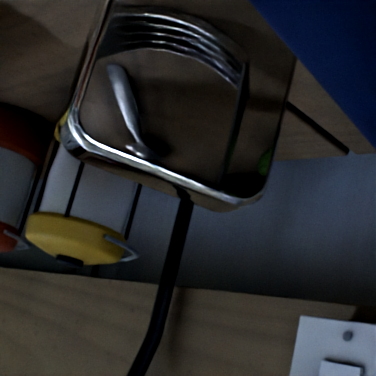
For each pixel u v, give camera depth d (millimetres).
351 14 115
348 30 118
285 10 114
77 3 395
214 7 275
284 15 116
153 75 257
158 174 252
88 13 403
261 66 280
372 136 158
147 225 764
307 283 581
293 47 128
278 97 281
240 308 534
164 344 577
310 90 431
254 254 636
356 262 555
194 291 576
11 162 593
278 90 281
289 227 619
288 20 117
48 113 595
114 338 625
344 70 129
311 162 630
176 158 255
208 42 271
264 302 519
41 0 402
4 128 589
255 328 516
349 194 586
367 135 160
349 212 579
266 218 643
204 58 268
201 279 672
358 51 123
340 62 127
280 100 281
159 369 570
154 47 260
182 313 576
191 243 702
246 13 281
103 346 631
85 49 257
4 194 586
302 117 480
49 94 549
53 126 627
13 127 592
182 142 258
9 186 589
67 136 248
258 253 633
